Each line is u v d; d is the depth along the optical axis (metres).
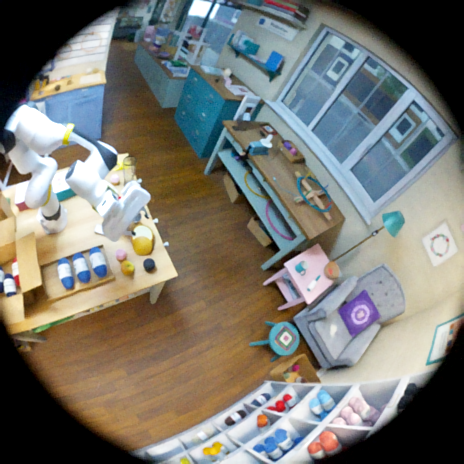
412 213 1.434
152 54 3.061
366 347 1.526
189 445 1.036
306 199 1.760
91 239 1.001
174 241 2.057
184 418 1.241
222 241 2.264
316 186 2.081
